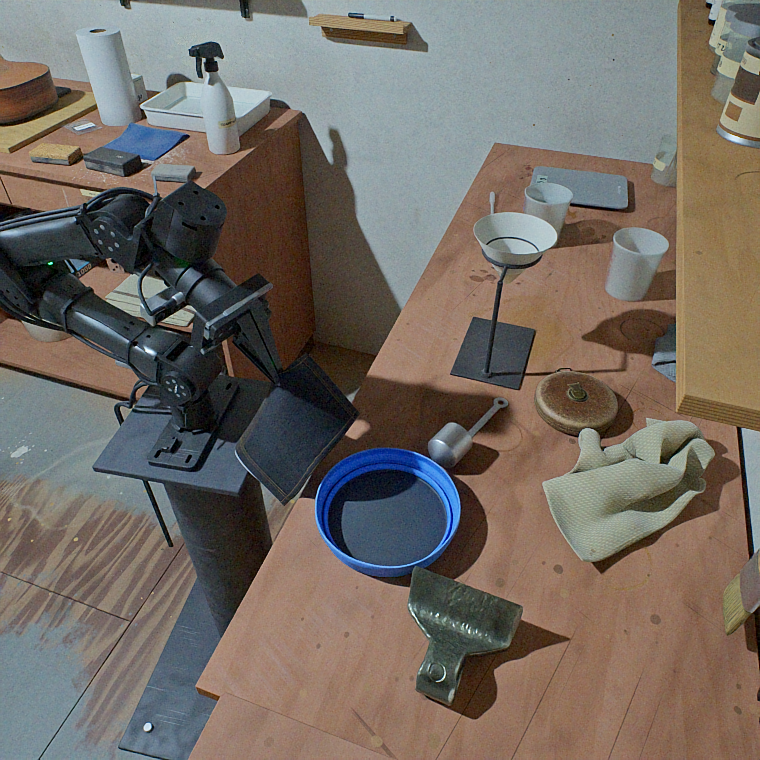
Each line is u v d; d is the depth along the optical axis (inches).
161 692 58.38
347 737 23.88
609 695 25.04
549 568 29.22
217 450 36.68
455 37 63.09
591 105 62.88
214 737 16.73
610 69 60.29
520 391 38.08
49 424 84.33
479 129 68.16
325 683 25.35
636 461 31.01
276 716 17.12
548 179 58.25
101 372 86.94
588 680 25.47
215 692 25.08
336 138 74.51
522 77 63.37
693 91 35.11
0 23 79.96
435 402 37.36
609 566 29.30
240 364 74.41
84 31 64.77
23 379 90.94
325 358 94.60
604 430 35.32
